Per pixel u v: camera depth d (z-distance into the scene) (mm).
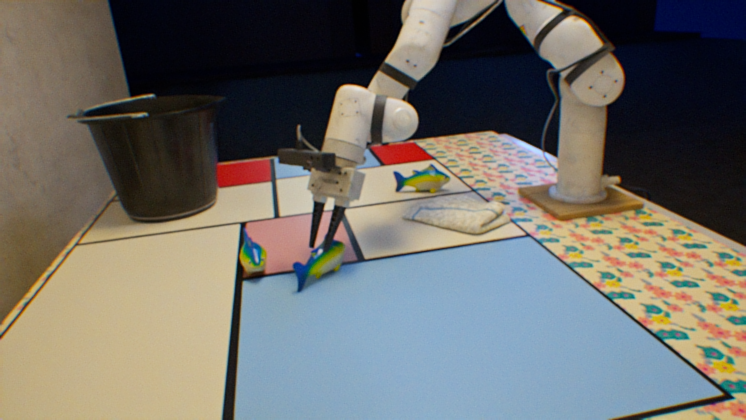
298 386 692
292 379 706
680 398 623
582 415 609
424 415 627
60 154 1792
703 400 617
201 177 1309
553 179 1407
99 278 1036
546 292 868
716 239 1015
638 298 835
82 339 835
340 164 942
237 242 1155
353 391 675
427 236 1112
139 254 1132
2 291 1355
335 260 969
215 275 1012
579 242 1039
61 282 1031
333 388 683
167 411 665
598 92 1047
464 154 1702
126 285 999
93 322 881
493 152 1700
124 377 736
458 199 1238
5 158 1448
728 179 3503
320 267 949
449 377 687
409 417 625
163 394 696
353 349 759
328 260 957
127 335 836
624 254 978
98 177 2107
